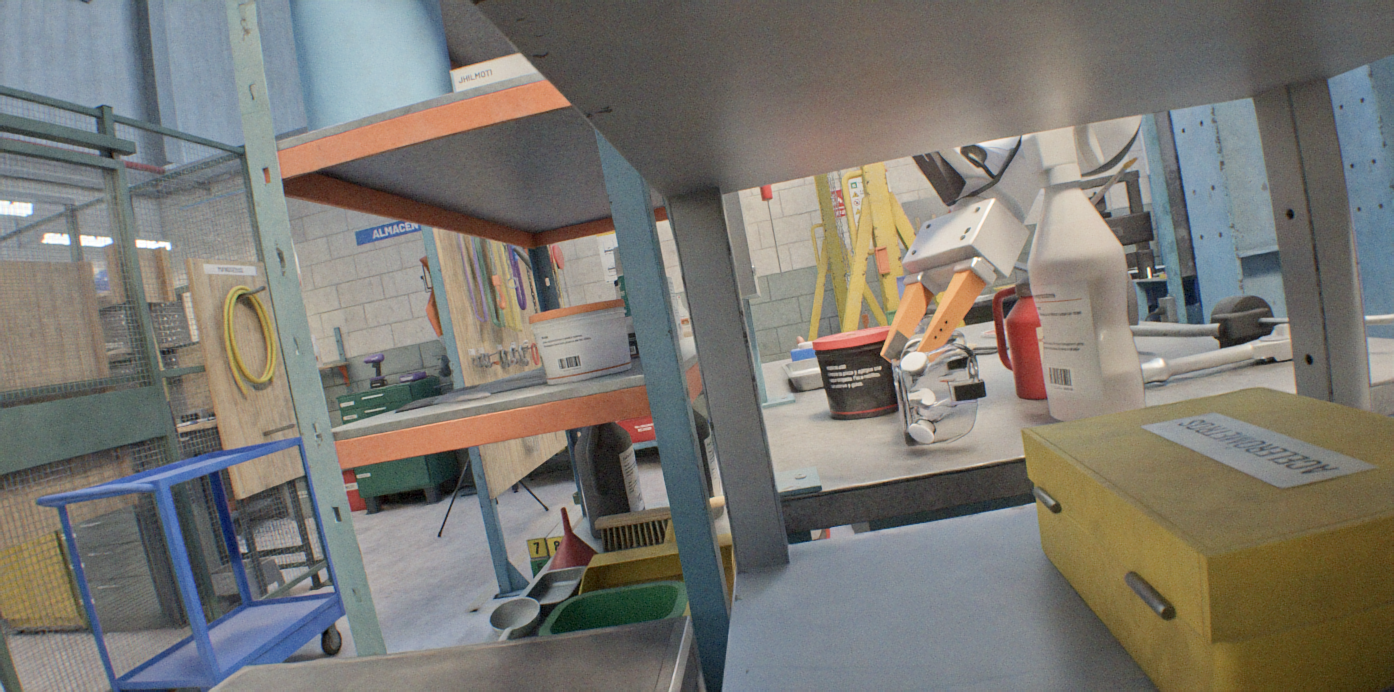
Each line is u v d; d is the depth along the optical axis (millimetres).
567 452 5068
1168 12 237
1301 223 421
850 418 798
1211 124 2679
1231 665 198
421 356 5502
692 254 447
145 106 5623
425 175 1009
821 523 543
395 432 778
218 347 2954
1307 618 192
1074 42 261
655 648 633
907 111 334
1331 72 384
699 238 446
